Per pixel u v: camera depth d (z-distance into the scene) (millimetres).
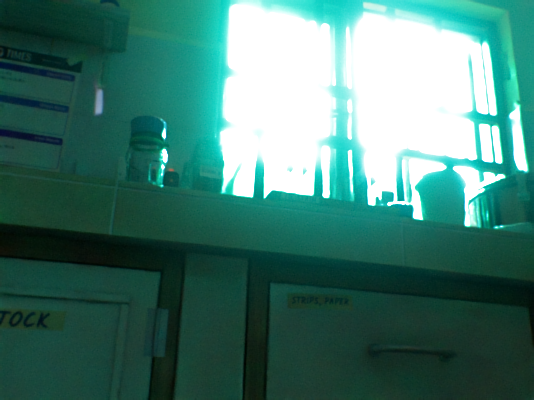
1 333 736
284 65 3337
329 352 842
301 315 849
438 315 909
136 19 1585
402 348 835
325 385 825
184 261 833
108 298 781
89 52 1504
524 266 921
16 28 1453
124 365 763
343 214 864
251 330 822
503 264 912
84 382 744
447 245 896
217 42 1630
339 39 1929
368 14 1972
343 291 879
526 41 1962
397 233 879
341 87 1777
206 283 827
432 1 1957
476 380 890
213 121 1536
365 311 878
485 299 941
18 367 729
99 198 774
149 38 1565
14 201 744
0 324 739
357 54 1834
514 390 902
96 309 776
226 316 819
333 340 850
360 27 1873
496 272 904
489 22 2035
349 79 1808
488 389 891
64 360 746
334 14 1958
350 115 1762
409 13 1958
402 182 1727
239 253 841
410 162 2394
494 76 1959
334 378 832
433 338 894
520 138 1821
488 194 1462
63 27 1443
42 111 1417
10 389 719
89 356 755
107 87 1486
